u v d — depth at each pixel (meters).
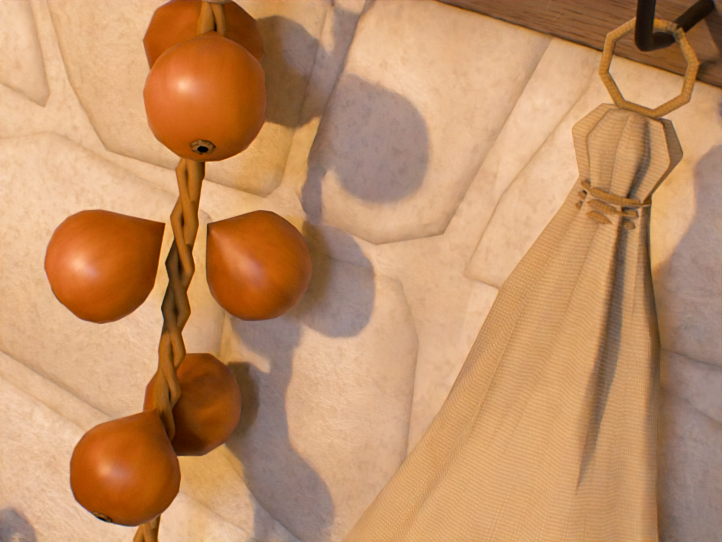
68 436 0.933
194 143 0.606
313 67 0.747
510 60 0.678
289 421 0.820
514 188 0.695
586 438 0.576
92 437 0.697
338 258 0.775
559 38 0.666
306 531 0.839
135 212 0.835
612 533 0.588
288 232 0.708
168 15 0.679
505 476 0.590
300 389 0.808
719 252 0.643
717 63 0.592
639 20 0.512
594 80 0.655
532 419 0.583
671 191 0.647
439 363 0.759
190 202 0.685
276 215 0.719
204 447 0.770
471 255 0.728
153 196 0.829
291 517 0.842
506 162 0.701
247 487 0.859
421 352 0.763
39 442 0.949
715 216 0.639
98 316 0.672
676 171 0.643
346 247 0.770
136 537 0.777
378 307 0.760
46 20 0.842
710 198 0.638
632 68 0.640
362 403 0.786
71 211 0.865
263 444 0.836
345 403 0.793
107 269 0.660
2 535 1.002
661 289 0.665
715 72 0.594
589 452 0.578
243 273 0.693
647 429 0.578
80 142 0.856
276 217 0.712
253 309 0.699
